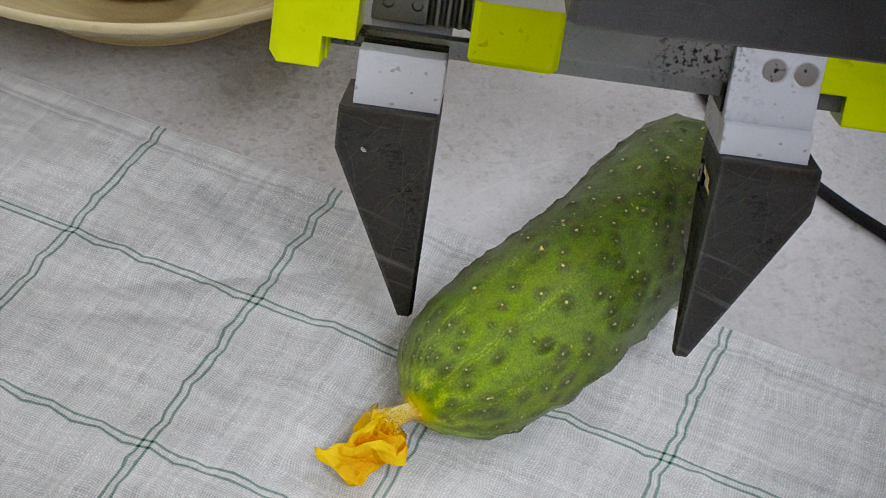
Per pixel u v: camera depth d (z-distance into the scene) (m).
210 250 0.533
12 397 0.487
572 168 0.570
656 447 0.484
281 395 0.490
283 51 0.450
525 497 0.470
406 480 0.472
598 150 0.577
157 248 0.532
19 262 0.526
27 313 0.510
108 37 0.572
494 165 0.569
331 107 0.587
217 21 0.544
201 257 0.530
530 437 0.485
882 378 0.509
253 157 0.567
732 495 0.474
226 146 0.570
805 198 0.445
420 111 0.451
